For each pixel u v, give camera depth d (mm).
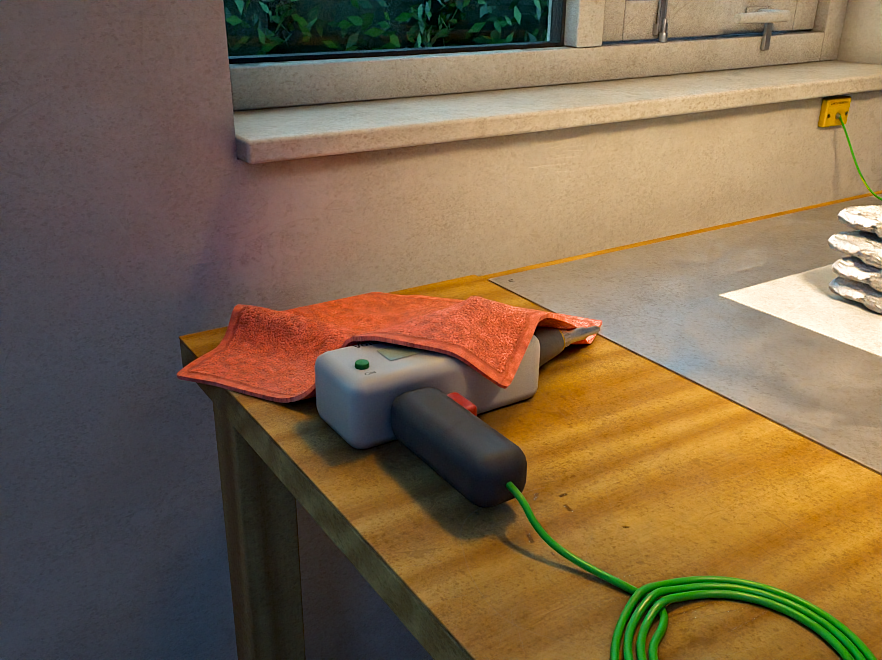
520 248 1158
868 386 777
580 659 470
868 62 1562
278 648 961
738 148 1329
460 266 1113
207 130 878
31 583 940
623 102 1134
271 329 820
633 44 1334
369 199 1006
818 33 1556
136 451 954
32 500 909
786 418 721
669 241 1170
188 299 927
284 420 706
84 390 899
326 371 669
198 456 997
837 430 704
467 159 1063
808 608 506
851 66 1514
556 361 815
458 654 484
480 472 560
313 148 914
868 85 1402
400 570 535
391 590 544
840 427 709
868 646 483
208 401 981
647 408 732
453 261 1104
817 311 939
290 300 994
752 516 592
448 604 508
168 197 879
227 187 909
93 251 857
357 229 1011
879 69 1473
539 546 558
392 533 569
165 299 913
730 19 1456
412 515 588
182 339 852
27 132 791
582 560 533
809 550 560
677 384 774
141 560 1003
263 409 722
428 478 629
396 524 578
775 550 559
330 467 642
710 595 513
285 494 896
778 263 1089
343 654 1231
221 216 916
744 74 1409
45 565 941
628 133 1195
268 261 963
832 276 1044
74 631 987
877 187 1569
